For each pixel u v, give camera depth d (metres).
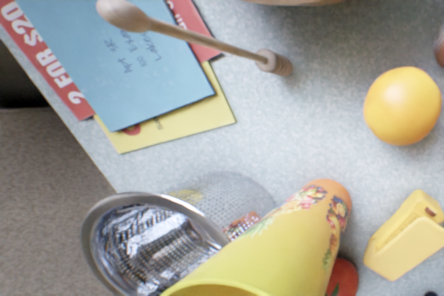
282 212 0.132
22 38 0.169
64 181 0.312
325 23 0.165
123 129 0.191
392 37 0.167
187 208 0.136
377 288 0.239
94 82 0.174
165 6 0.157
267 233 0.109
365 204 0.209
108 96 0.178
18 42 0.170
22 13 0.165
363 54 0.171
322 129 0.189
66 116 0.191
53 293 0.281
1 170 0.269
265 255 0.095
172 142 0.196
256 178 0.204
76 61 0.170
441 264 0.228
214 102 0.182
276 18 0.165
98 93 0.177
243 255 0.092
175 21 0.161
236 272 0.083
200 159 0.200
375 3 0.161
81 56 0.169
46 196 0.295
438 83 0.176
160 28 0.082
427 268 0.230
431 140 0.190
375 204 0.209
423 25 0.164
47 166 0.302
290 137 0.192
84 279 0.306
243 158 0.199
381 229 0.209
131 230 0.169
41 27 0.163
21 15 0.165
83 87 0.176
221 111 0.184
